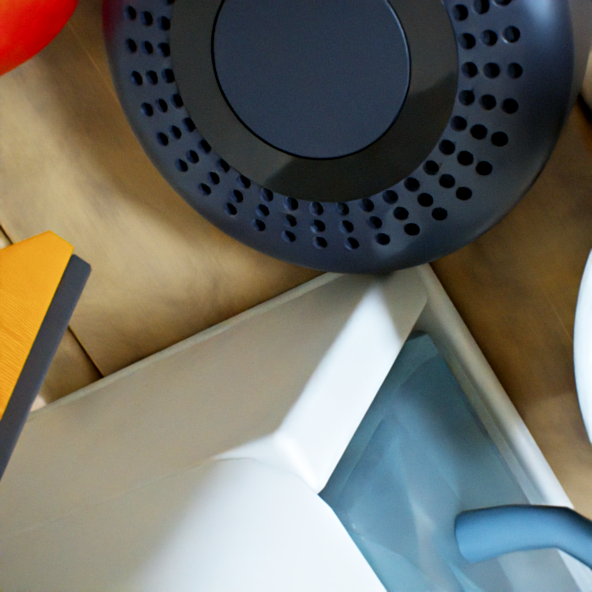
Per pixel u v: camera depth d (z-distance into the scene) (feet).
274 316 0.917
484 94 0.737
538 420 0.966
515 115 0.741
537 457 0.944
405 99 0.757
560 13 0.717
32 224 1.047
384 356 0.808
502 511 0.802
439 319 0.910
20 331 0.238
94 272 1.048
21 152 1.018
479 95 0.738
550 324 0.925
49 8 0.812
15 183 1.034
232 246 0.989
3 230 1.075
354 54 0.749
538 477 0.944
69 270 0.288
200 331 1.037
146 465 0.774
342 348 0.774
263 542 0.647
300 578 0.650
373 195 0.790
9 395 0.214
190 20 0.775
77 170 1.007
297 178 0.800
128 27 0.801
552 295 0.913
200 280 1.014
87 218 1.025
